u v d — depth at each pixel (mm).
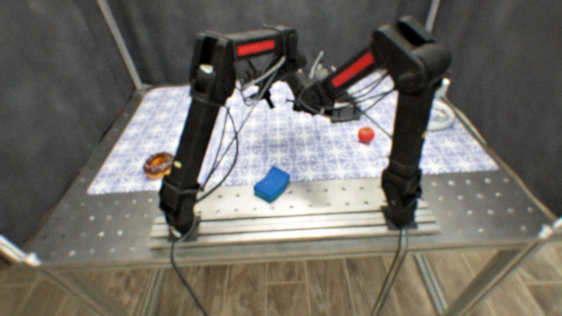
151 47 1250
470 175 826
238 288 1514
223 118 1118
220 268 1603
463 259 1554
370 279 1506
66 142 895
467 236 685
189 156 596
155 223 726
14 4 756
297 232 676
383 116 1062
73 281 811
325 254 728
